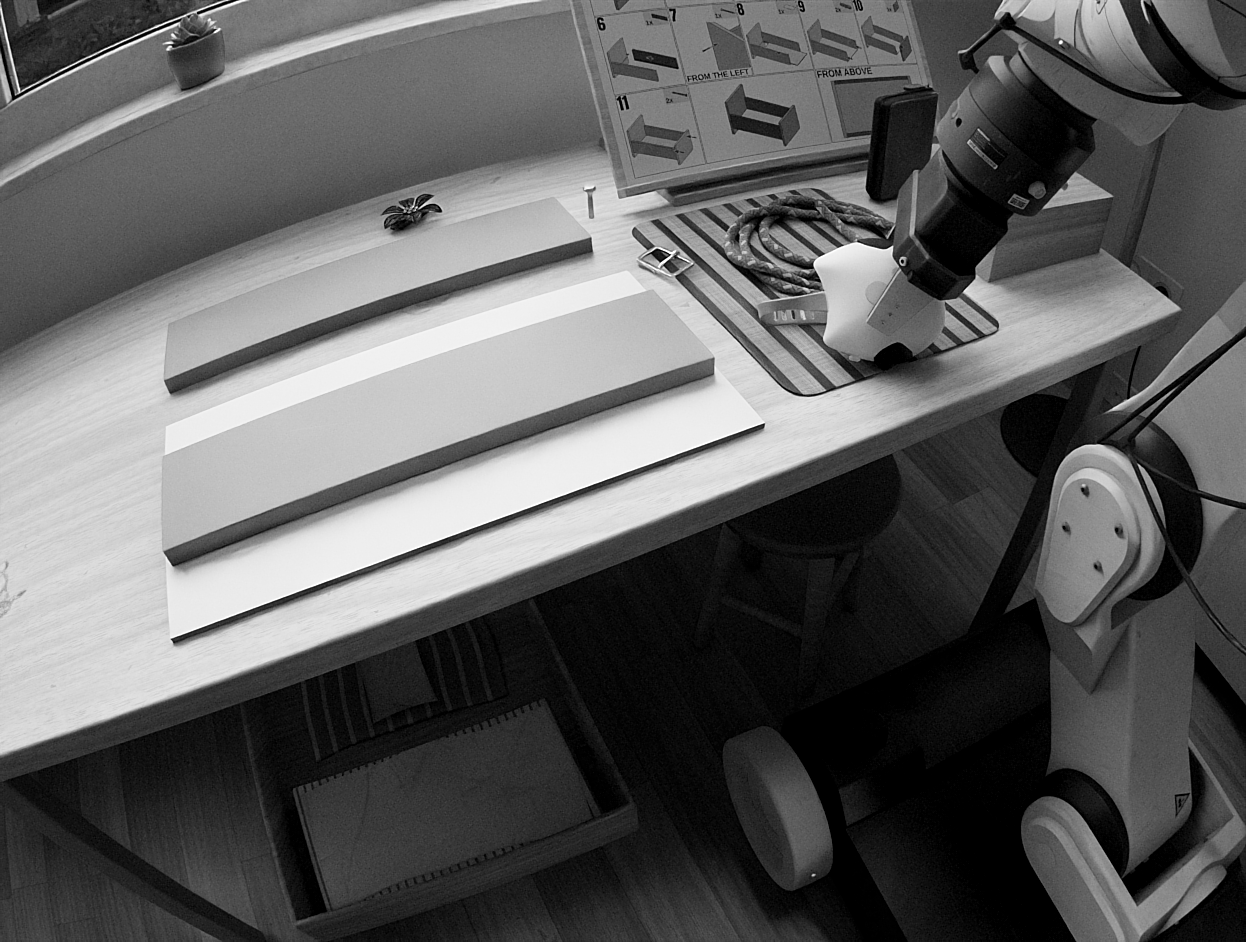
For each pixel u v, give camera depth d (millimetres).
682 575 1228
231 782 976
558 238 694
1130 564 470
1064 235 673
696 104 749
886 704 826
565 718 1056
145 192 746
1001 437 1420
